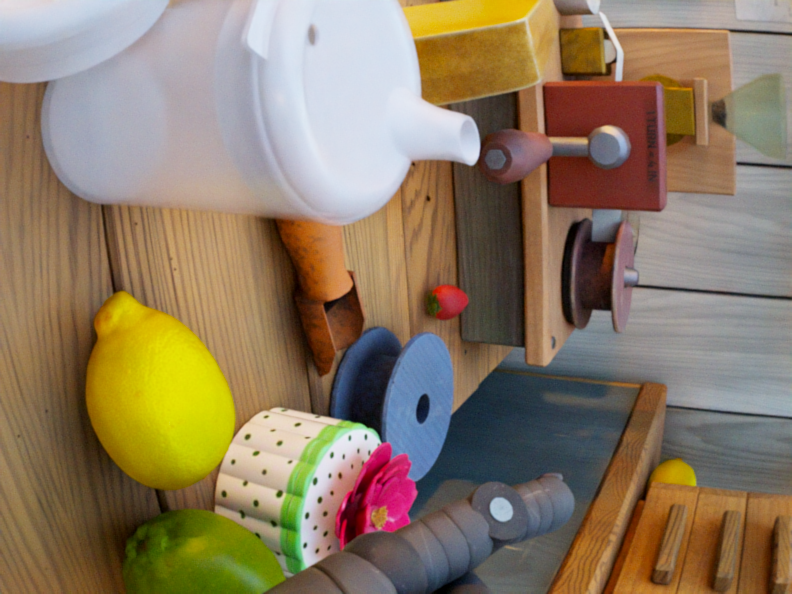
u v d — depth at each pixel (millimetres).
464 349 532
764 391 668
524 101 436
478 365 566
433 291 461
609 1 644
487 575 441
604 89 409
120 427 203
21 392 203
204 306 282
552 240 469
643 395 682
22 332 203
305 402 352
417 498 548
